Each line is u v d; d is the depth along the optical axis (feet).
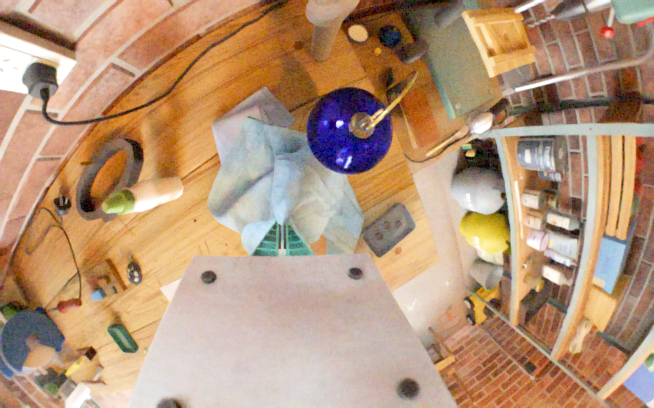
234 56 0.896
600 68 0.846
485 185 3.401
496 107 1.570
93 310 1.046
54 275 0.912
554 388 2.487
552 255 2.801
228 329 0.169
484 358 4.559
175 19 0.617
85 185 0.817
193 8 0.622
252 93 0.963
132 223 0.991
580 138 1.765
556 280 2.705
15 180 0.459
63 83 0.421
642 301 1.012
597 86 1.180
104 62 0.529
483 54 0.978
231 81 0.928
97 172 0.867
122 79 0.703
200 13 0.677
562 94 1.741
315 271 0.266
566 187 2.307
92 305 1.037
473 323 5.362
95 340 1.103
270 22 0.877
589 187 1.253
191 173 1.004
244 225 1.014
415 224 1.197
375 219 1.224
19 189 0.535
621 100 0.938
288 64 0.954
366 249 1.260
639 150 0.813
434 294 5.208
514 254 2.894
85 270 0.974
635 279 1.176
